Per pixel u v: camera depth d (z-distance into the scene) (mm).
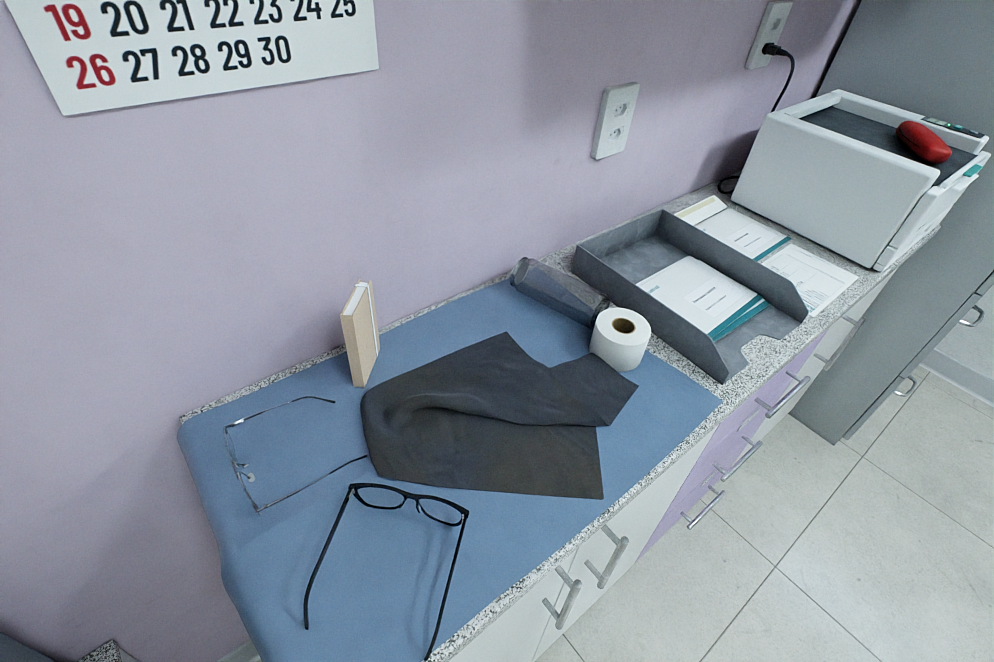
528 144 814
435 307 878
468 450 669
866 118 1214
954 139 1112
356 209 677
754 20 1027
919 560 1483
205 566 896
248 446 650
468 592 541
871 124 1185
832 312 951
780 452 1730
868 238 1036
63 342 537
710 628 1306
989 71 1125
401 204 720
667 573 1401
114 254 521
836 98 1224
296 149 580
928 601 1398
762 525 1527
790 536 1508
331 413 698
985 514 1612
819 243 1115
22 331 507
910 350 1462
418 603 530
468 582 549
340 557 558
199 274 590
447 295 899
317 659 485
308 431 674
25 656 668
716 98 1104
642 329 783
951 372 2035
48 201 462
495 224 873
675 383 787
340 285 732
